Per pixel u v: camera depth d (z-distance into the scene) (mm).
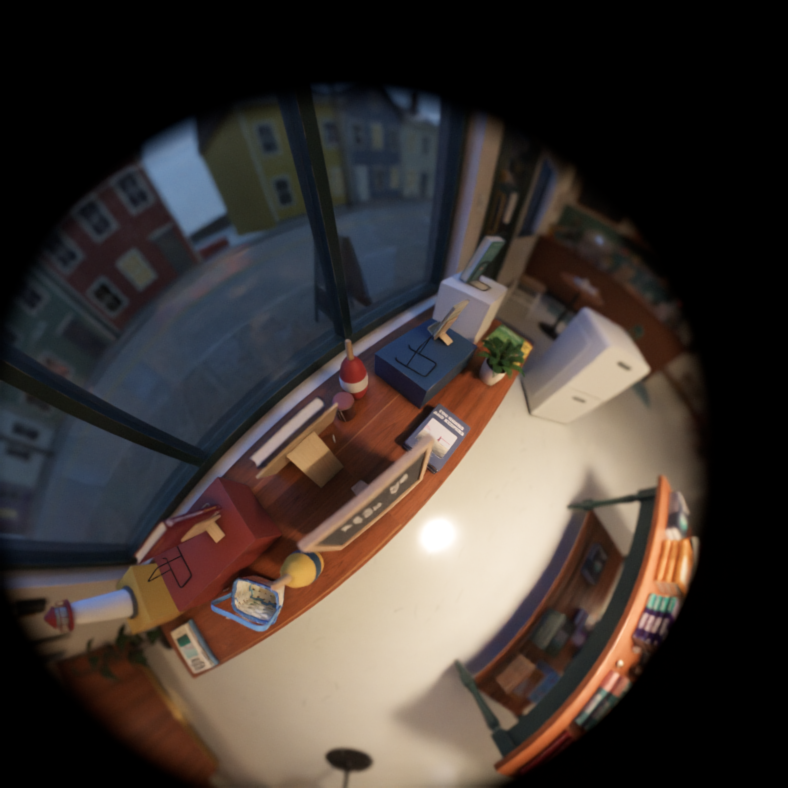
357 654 870
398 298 963
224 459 823
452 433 662
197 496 783
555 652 393
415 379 667
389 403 794
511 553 934
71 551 354
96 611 239
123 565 623
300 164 200
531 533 943
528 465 1096
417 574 1012
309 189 273
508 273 1465
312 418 497
